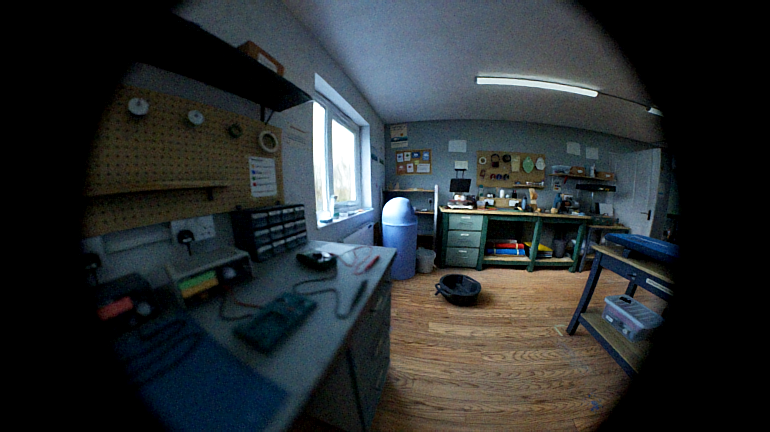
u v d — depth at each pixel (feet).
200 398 0.359
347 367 1.194
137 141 0.757
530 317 3.895
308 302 1.084
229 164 1.752
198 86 1.199
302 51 2.631
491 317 4.249
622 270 1.801
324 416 1.715
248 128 1.923
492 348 3.200
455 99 5.931
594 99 3.340
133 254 0.837
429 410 2.089
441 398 2.281
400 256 6.679
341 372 1.236
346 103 4.866
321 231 4.061
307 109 3.133
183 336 0.623
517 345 3.100
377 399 2.036
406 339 3.839
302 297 1.137
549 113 5.395
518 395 1.972
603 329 2.012
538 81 3.621
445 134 8.278
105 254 0.586
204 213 1.505
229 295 1.126
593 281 2.516
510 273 6.665
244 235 1.800
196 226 1.398
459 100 5.971
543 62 2.823
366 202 7.616
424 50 3.427
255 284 1.341
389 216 6.534
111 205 0.626
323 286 1.388
